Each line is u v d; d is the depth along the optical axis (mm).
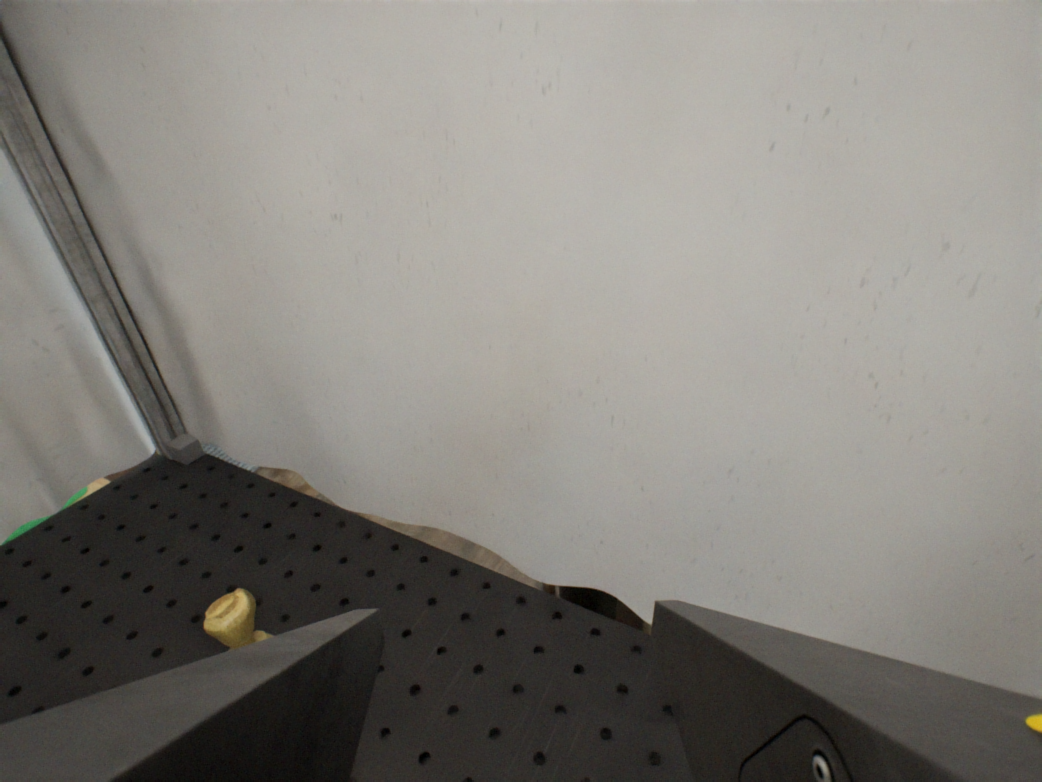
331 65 482
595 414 547
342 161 528
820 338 406
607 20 370
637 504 573
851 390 408
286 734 71
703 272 410
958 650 476
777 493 488
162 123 631
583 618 654
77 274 769
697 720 94
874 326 379
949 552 419
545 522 642
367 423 712
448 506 750
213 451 2313
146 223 716
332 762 88
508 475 636
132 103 628
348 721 97
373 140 506
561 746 533
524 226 462
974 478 383
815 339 408
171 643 643
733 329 423
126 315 834
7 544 789
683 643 101
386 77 466
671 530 552
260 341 746
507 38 393
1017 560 413
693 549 553
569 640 629
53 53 633
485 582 704
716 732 85
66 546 782
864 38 313
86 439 877
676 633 106
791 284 396
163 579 725
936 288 346
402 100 469
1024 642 452
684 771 511
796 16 316
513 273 490
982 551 412
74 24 597
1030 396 344
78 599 702
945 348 357
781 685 64
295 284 628
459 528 764
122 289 834
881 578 457
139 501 859
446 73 433
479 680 592
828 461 445
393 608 674
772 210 373
